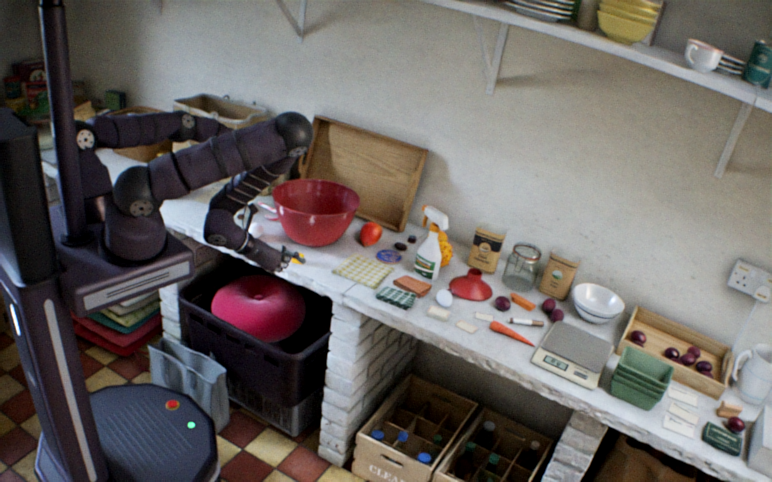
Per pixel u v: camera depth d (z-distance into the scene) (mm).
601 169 1797
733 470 1492
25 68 2492
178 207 2037
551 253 1906
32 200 1136
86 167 1401
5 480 1944
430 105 1939
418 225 2208
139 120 1524
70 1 2376
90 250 1347
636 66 1586
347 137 2124
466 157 1983
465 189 2047
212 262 2327
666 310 1934
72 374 1435
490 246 1963
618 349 1783
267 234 1983
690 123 1600
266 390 2200
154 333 2653
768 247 1670
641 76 1595
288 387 2131
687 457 1540
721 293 1815
